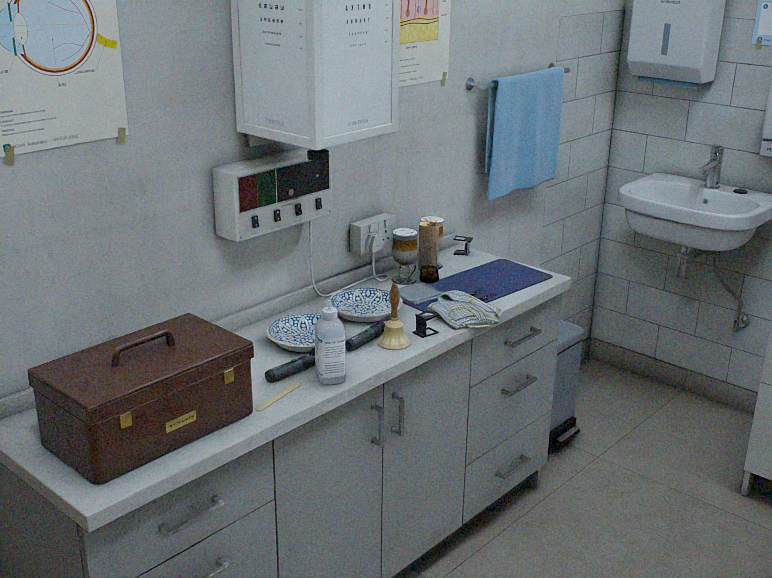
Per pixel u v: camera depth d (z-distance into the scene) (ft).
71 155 6.130
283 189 7.269
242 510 6.298
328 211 7.726
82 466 5.533
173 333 6.219
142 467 5.678
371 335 7.380
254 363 7.028
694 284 11.470
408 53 8.369
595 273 12.381
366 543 7.537
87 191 6.291
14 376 6.245
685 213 9.881
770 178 10.469
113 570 5.569
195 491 5.913
